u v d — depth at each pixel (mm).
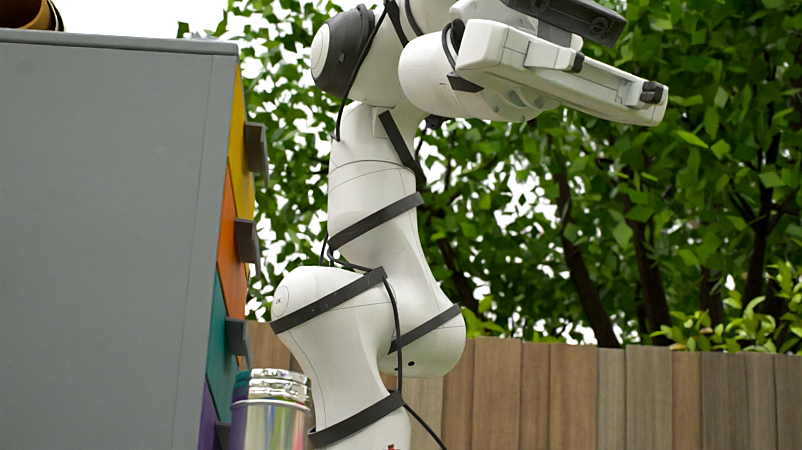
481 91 1346
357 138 1837
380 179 1810
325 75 1793
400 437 1704
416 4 1642
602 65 1284
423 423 1729
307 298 1697
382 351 1744
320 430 1694
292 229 7324
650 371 4065
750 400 4062
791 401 4053
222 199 1173
